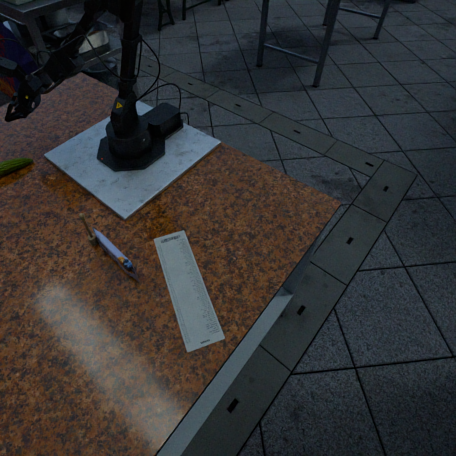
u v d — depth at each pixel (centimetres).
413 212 169.2
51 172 93.6
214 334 61.3
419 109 232.8
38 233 78.8
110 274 70.7
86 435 51.1
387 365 120.5
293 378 118.5
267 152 205.0
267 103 243.1
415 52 295.0
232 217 80.5
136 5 64.4
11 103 85.2
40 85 83.2
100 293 67.7
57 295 67.6
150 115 99.8
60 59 79.0
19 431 51.5
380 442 105.4
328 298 139.0
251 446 105.1
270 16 365.0
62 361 58.7
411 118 225.6
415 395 113.2
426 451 102.2
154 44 322.0
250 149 207.5
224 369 100.2
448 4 380.3
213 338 60.8
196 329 62.1
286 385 117.0
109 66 215.8
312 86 258.2
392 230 161.9
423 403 111.5
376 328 129.7
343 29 334.8
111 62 219.5
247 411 111.8
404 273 145.7
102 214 82.3
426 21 345.1
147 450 49.6
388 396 113.4
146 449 49.7
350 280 145.4
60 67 80.1
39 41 163.8
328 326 130.9
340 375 118.6
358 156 200.1
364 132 216.2
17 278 70.5
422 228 162.1
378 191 179.9
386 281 143.3
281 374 119.4
